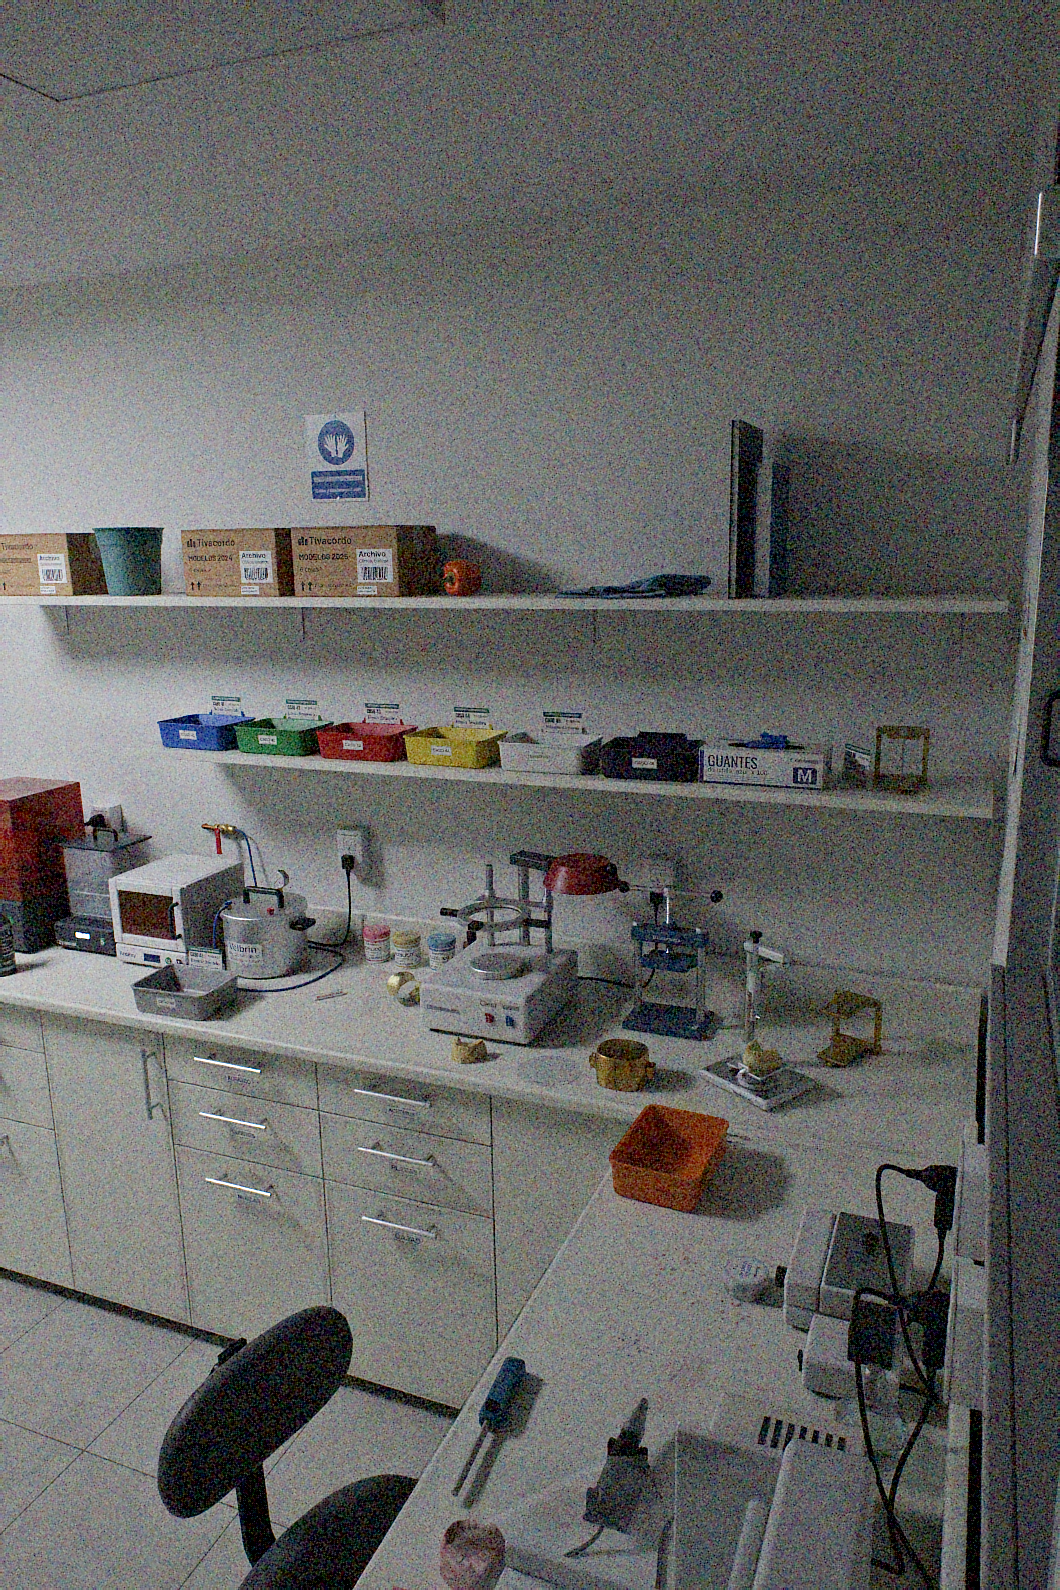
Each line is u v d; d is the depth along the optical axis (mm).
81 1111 2561
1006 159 1890
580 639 2423
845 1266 1405
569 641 2434
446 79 1542
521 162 1882
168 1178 2499
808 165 1919
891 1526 1112
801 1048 2183
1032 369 605
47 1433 2334
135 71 1403
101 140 1751
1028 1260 914
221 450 2668
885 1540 1108
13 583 2707
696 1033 2220
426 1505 1156
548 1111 2072
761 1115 1931
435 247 2332
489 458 2413
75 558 2644
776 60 1498
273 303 2531
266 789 2835
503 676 2513
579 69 1516
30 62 1373
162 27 1286
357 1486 1626
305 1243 2381
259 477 2644
